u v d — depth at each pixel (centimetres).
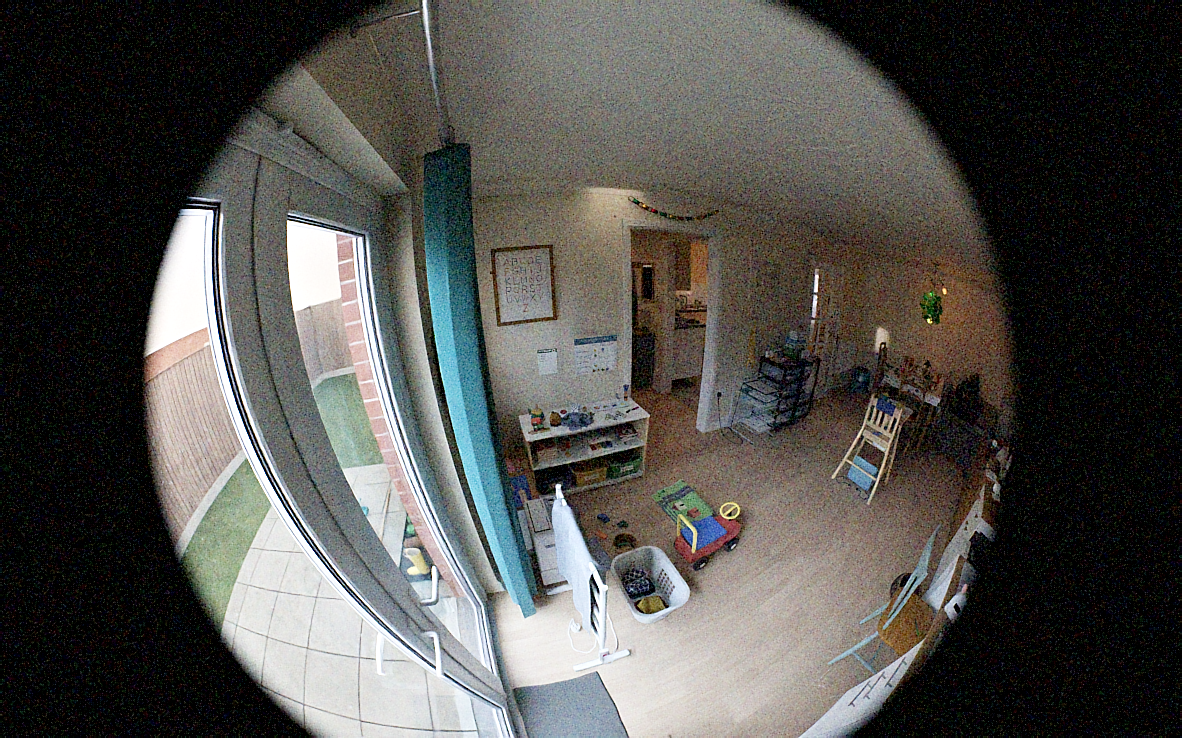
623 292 236.9
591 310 234.4
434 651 54.1
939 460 184.8
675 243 347.3
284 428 29.6
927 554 49.4
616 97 73.2
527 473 206.9
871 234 192.4
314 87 12.5
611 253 222.2
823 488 212.0
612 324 244.1
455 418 99.3
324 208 39.7
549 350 235.3
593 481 246.3
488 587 154.3
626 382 265.6
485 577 150.2
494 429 109.2
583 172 170.3
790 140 79.7
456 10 21.0
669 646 120.0
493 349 221.5
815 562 147.1
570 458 232.3
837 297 317.4
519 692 96.9
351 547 40.4
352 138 31.8
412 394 104.1
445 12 20.5
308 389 38.1
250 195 16.1
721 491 233.6
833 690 58.4
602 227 212.3
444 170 64.6
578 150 129.2
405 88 43.8
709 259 261.0
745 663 98.9
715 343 282.5
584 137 111.8
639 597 153.0
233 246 16.0
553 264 210.3
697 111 77.1
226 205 12.0
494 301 209.1
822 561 145.6
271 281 26.5
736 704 77.1
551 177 178.2
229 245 15.1
